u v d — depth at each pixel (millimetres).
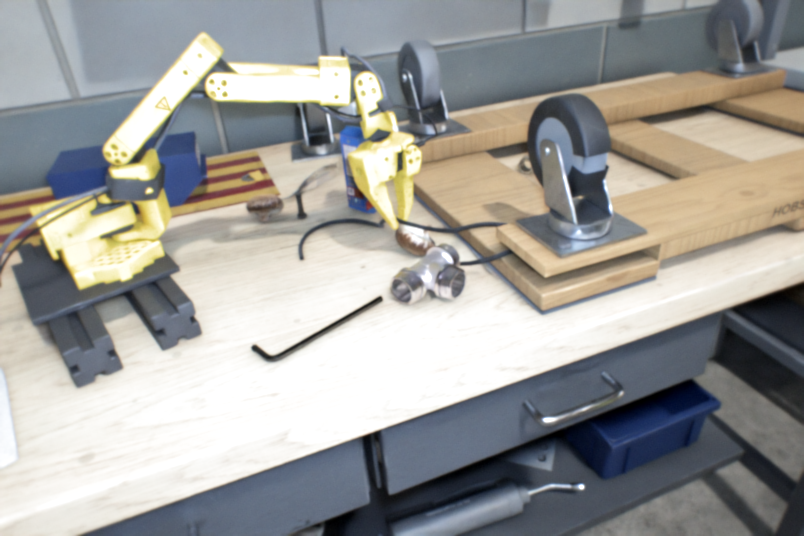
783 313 1641
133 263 570
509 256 601
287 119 1037
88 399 491
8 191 923
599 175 531
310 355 522
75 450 443
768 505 1349
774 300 1696
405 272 568
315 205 802
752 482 1404
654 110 961
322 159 958
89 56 879
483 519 1101
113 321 589
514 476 1226
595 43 1208
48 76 871
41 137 905
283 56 985
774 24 1284
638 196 631
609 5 1179
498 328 539
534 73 1187
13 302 634
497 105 1161
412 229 654
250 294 617
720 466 1238
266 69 553
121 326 581
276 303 599
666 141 858
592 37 1199
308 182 863
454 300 582
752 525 1309
